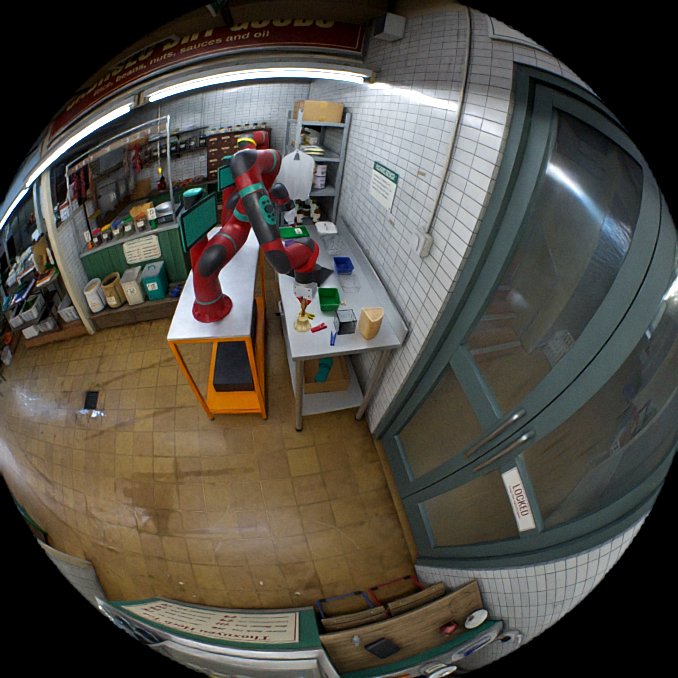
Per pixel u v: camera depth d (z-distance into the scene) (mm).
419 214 980
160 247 2016
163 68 554
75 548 530
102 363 1829
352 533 1345
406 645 378
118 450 1381
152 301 2130
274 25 551
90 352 1869
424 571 1048
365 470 1651
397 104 863
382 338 1256
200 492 1376
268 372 2074
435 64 499
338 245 1769
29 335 1518
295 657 279
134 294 1995
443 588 771
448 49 378
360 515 1434
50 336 1716
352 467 1658
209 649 208
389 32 492
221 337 1145
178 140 2415
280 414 1858
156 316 2237
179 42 381
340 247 1754
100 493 1081
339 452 1722
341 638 433
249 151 702
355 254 1671
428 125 736
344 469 1644
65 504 801
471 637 296
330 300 1385
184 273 2323
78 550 541
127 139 1077
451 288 889
